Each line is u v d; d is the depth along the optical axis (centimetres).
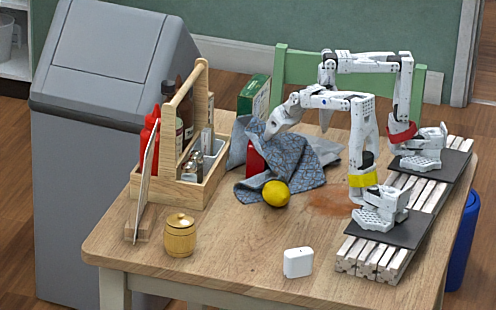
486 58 553.8
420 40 508.0
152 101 355.0
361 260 275.2
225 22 526.3
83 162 367.4
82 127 362.7
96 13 364.8
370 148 285.7
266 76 325.3
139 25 360.9
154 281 285.3
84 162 367.3
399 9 504.9
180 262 279.0
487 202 454.8
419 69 341.4
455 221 297.4
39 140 369.6
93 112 359.4
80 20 365.4
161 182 296.0
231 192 304.0
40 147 370.5
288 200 297.5
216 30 528.8
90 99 358.9
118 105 356.5
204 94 310.7
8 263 411.5
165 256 280.6
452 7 499.1
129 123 356.3
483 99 521.3
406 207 293.6
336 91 288.2
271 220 294.5
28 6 481.1
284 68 350.5
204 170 307.3
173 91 298.6
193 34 531.8
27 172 458.9
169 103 287.5
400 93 299.5
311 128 331.9
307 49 522.0
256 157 305.2
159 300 387.2
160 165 294.2
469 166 318.9
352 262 276.2
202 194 294.8
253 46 526.3
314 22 516.3
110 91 358.1
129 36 360.8
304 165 312.3
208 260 280.1
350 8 510.0
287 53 348.5
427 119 505.0
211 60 533.3
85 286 385.5
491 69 544.9
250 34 525.6
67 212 376.6
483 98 522.1
